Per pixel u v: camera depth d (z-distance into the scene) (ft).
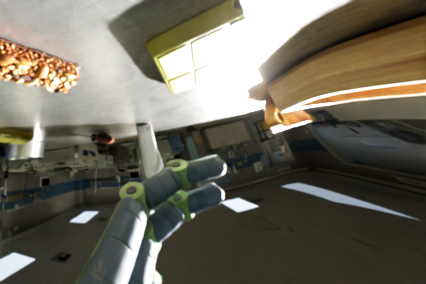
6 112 0.631
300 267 4.008
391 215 6.535
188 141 16.245
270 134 19.437
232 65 0.356
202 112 0.924
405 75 0.292
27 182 12.460
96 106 0.658
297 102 0.445
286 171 11.949
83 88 0.505
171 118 0.969
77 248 8.345
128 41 0.331
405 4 0.264
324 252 4.481
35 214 12.123
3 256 6.973
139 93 0.579
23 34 0.285
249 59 0.420
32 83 0.359
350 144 10.889
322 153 10.168
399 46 0.294
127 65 0.411
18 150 1.103
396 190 8.337
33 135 0.972
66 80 0.371
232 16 0.230
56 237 10.131
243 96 0.736
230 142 14.693
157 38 0.316
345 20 0.275
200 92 0.626
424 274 4.491
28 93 0.500
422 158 10.032
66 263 6.659
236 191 13.604
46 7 0.241
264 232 5.560
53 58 0.343
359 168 8.884
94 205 18.877
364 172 8.807
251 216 7.537
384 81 0.302
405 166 9.989
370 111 1.161
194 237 7.495
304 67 0.410
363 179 8.936
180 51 0.296
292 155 12.260
